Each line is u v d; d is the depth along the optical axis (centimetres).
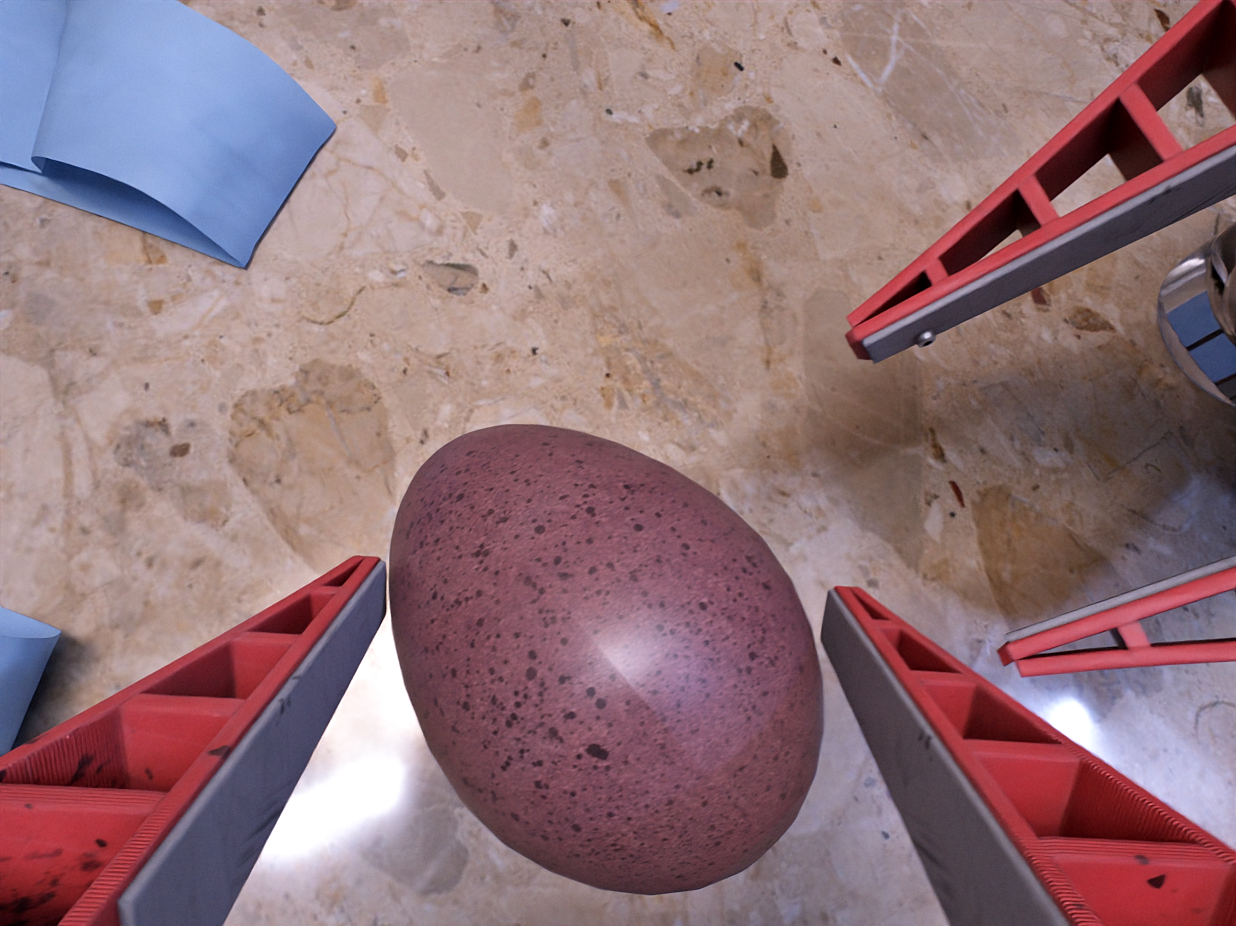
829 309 25.8
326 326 23.7
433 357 23.8
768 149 27.4
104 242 23.7
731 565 10.4
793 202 26.9
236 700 7.8
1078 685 23.0
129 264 23.6
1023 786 8.0
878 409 25.0
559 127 26.8
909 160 28.0
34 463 21.6
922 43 29.7
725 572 10.2
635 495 10.7
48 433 21.9
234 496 22.0
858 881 20.8
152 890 5.7
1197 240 28.4
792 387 24.9
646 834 9.5
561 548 10.0
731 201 26.6
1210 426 26.1
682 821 9.5
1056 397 25.8
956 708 9.4
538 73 27.3
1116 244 10.3
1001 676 22.9
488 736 9.7
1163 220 10.1
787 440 24.3
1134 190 9.4
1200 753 22.8
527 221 25.5
